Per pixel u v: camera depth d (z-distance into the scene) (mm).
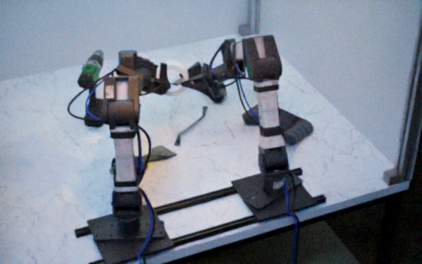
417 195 3518
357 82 2584
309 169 2464
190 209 2299
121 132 1994
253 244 2910
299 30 2887
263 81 2218
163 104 2774
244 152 2537
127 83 2024
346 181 2415
